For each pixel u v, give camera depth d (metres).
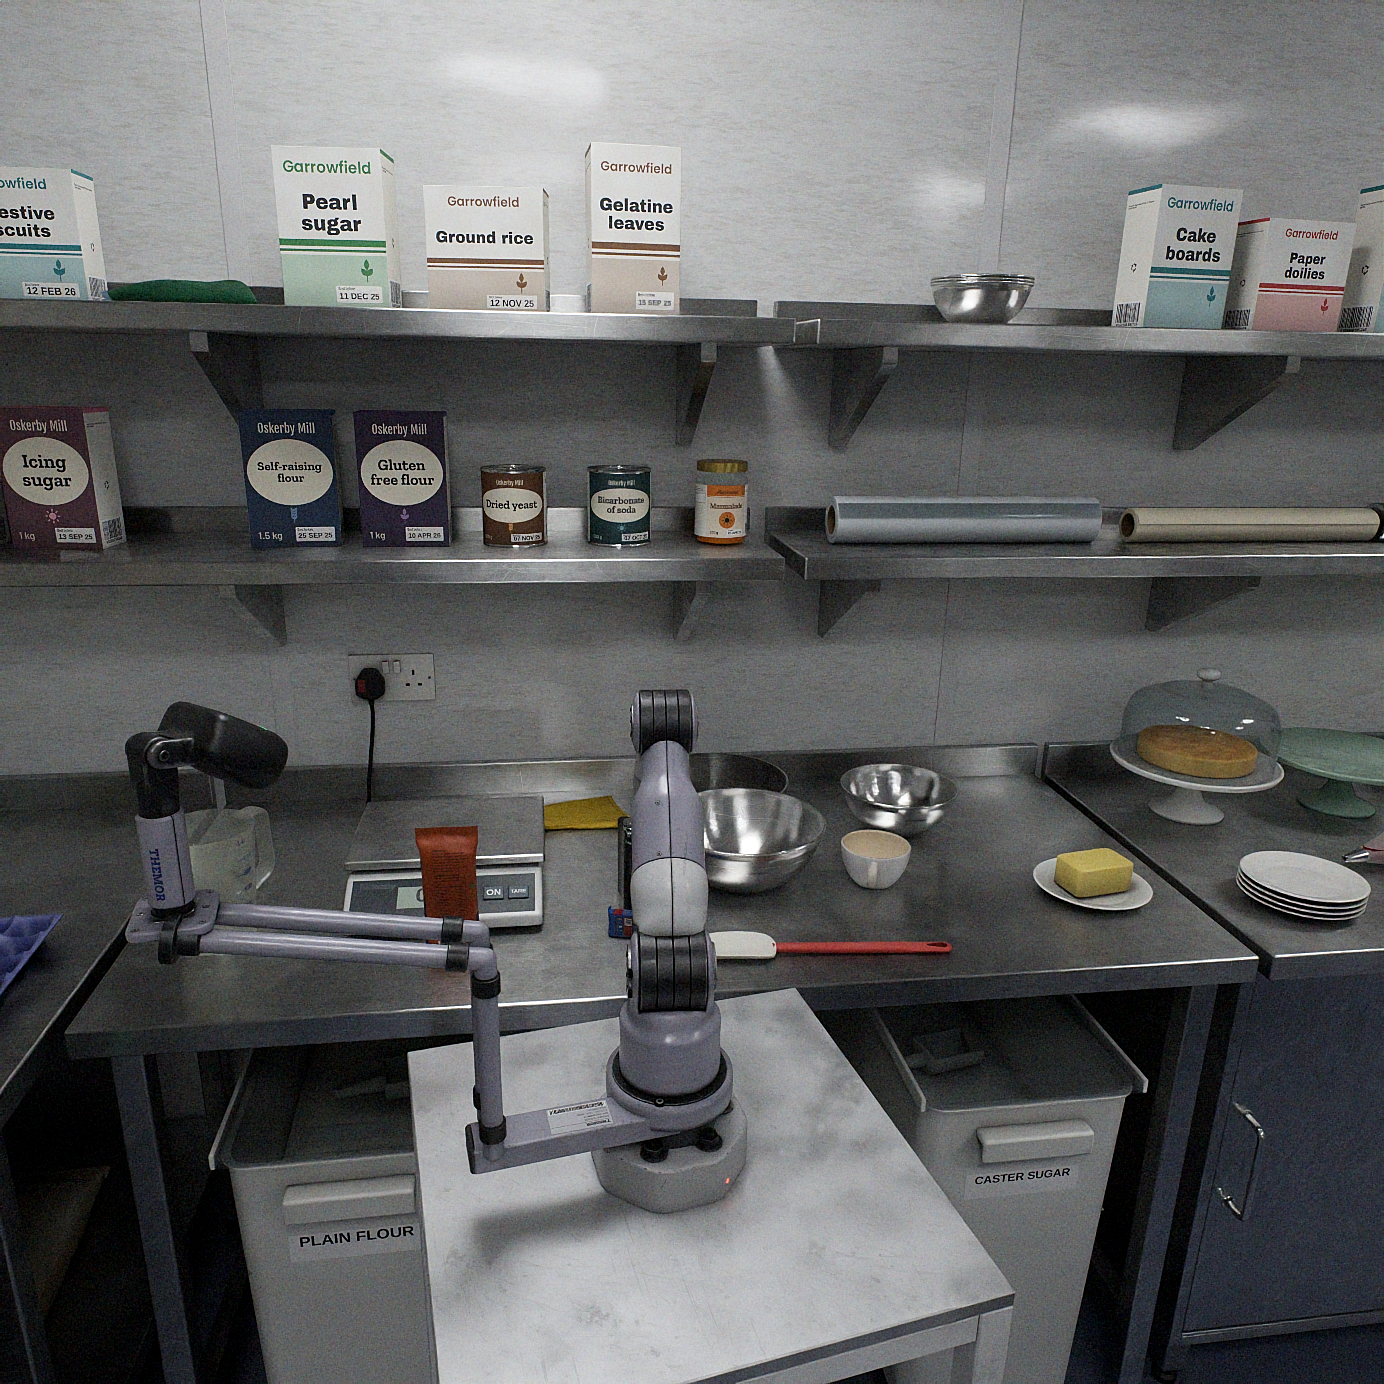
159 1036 1.232
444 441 1.566
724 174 1.679
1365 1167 1.633
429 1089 1.099
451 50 1.576
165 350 1.645
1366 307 1.713
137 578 1.456
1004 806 1.899
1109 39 1.697
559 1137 0.910
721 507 1.646
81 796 1.814
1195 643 2.045
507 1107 1.074
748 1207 0.951
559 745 1.930
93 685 1.784
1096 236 1.787
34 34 1.500
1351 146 1.800
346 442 1.722
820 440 1.827
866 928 1.473
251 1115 1.429
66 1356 1.532
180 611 1.767
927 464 1.866
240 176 1.586
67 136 1.543
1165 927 1.490
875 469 1.856
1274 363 1.647
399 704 1.866
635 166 1.481
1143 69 1.717
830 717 1.987
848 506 1.670
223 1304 1.645
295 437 1.536
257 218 1.608
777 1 1.616
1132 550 1.698
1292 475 1.967
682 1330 0.828
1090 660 2.025
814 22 1.631
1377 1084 1.584
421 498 1.585
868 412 1.824
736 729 1.968
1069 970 1.382
